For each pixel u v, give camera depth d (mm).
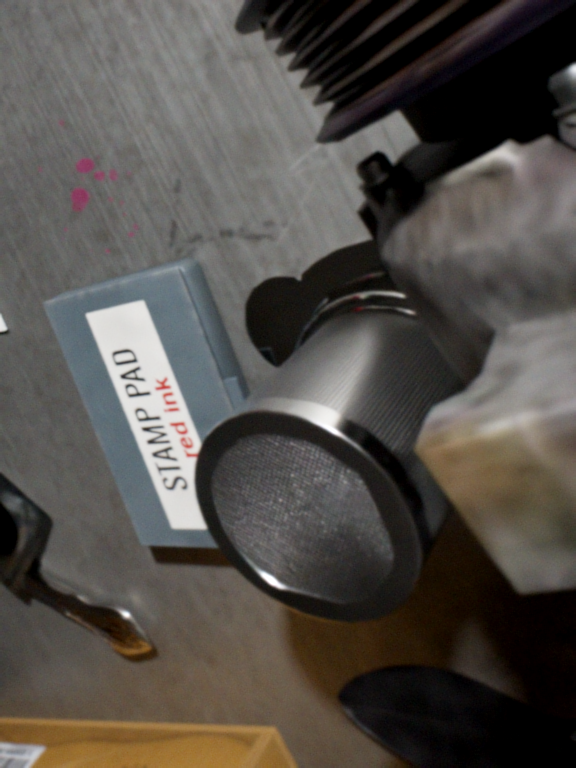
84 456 366
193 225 290
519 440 87
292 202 263
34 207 336
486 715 219
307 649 319
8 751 442
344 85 119
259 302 282
